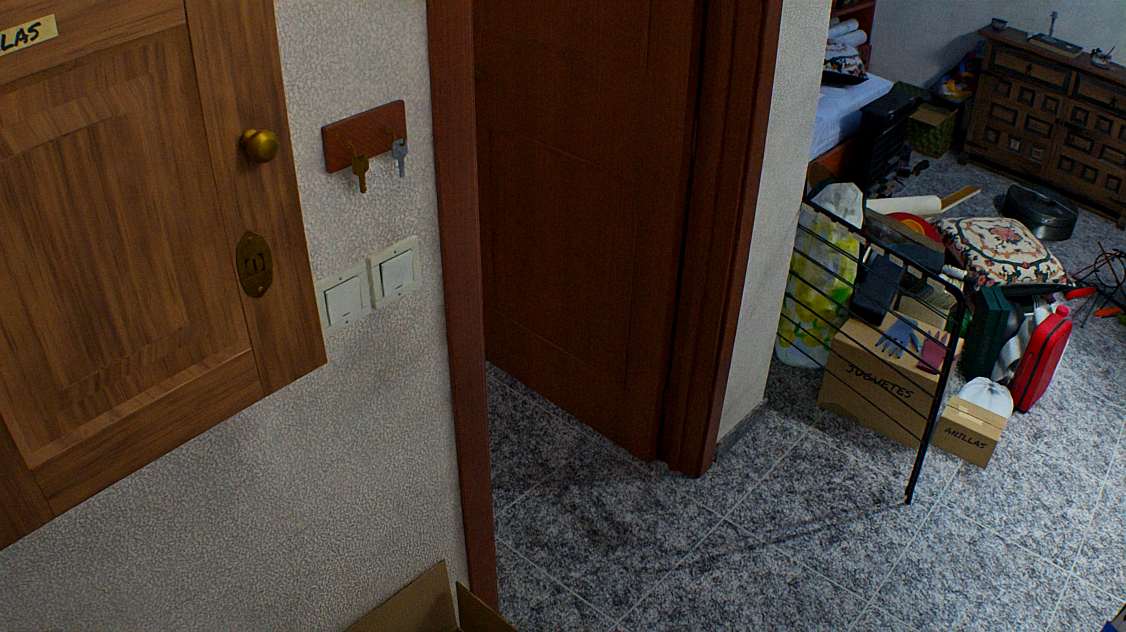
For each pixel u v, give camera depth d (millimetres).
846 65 3485
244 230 663
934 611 1934
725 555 2116
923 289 2725
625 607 1987
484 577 1649
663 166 1867
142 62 538
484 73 2162
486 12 2049
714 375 2126
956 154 4330
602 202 2060
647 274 2056
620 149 1938
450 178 1116
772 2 1559
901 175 4033
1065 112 3674
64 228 540
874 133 3326
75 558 900
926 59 4427
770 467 2378
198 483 1012
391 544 1386
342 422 1175
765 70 1649
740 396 2350
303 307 747
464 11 1004
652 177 1905
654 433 2324
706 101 1752
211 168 615
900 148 3659
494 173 2316
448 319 1242
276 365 750
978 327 2583
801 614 1954
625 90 1846
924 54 4421
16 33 450
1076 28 3700
